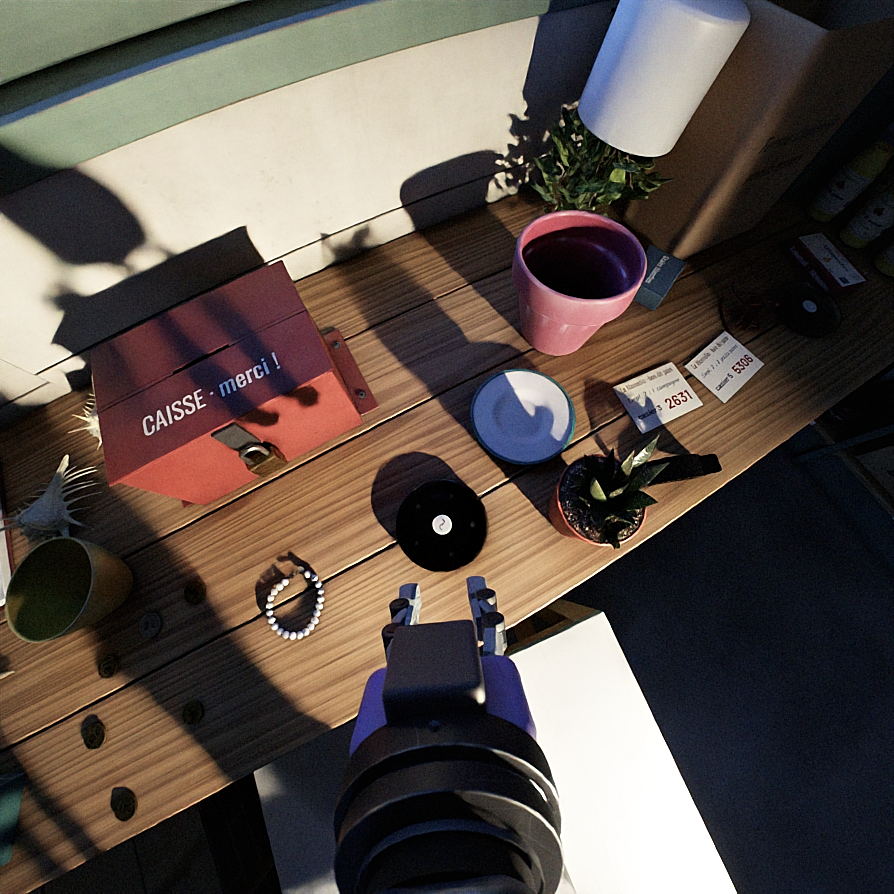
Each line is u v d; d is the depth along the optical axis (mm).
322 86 322
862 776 945
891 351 440
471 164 477
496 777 82
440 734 89
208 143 316
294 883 324
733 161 357
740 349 442
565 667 392
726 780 962
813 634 1090
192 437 283
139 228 344
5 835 274
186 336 319
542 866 81
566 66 413
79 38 252
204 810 815
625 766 355
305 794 353
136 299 403
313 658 335
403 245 519
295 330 316
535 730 106
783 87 291
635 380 428
